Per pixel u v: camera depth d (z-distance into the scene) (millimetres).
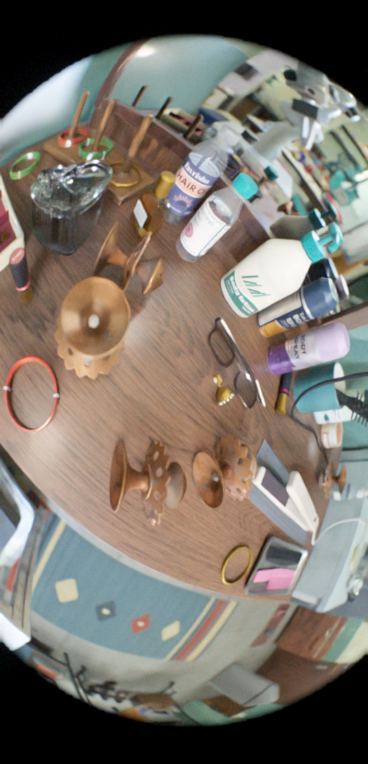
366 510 423
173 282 291
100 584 726
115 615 708
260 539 318
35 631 362
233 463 242
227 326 332
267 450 342
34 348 188
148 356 259
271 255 242
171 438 261
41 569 581
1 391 160
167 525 241
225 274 328
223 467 247
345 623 780
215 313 323
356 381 394
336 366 357
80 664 406
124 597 768
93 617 639
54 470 184
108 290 166
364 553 510
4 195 132
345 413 373
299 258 224
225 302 338
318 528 438
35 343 189
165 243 293
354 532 358
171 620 855
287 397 362
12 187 154
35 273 191
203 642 910
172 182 194
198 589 991
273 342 391
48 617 482
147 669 640
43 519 578
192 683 723
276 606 1336
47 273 200
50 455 184
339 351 252
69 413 203
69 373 208
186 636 867
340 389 366
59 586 605
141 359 254
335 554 365
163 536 235
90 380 220
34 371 186
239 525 297
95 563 746
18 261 123
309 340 291
